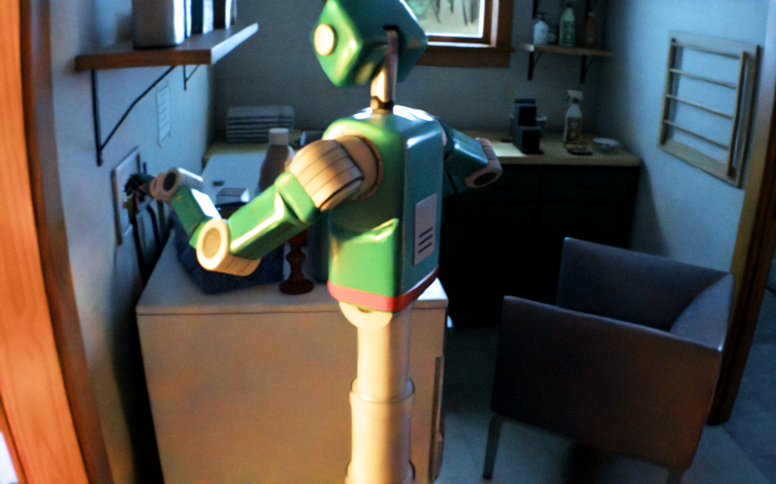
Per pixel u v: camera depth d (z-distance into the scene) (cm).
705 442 252.6
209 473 151.5
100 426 122.0
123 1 146.9
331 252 106.6
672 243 296.4
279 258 147.6
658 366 187.5
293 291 143.1
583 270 255.2
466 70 355.0
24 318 102.3
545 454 247.4
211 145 309.0
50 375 106.7
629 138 335.1
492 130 367.3
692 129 275.8
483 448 250.5
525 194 319.1
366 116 100.7
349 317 111.1
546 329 202.8
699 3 261.0
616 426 199.9
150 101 183.4
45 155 97.2
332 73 100.2
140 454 159.9
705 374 180.9
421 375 150.2
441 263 326.0
